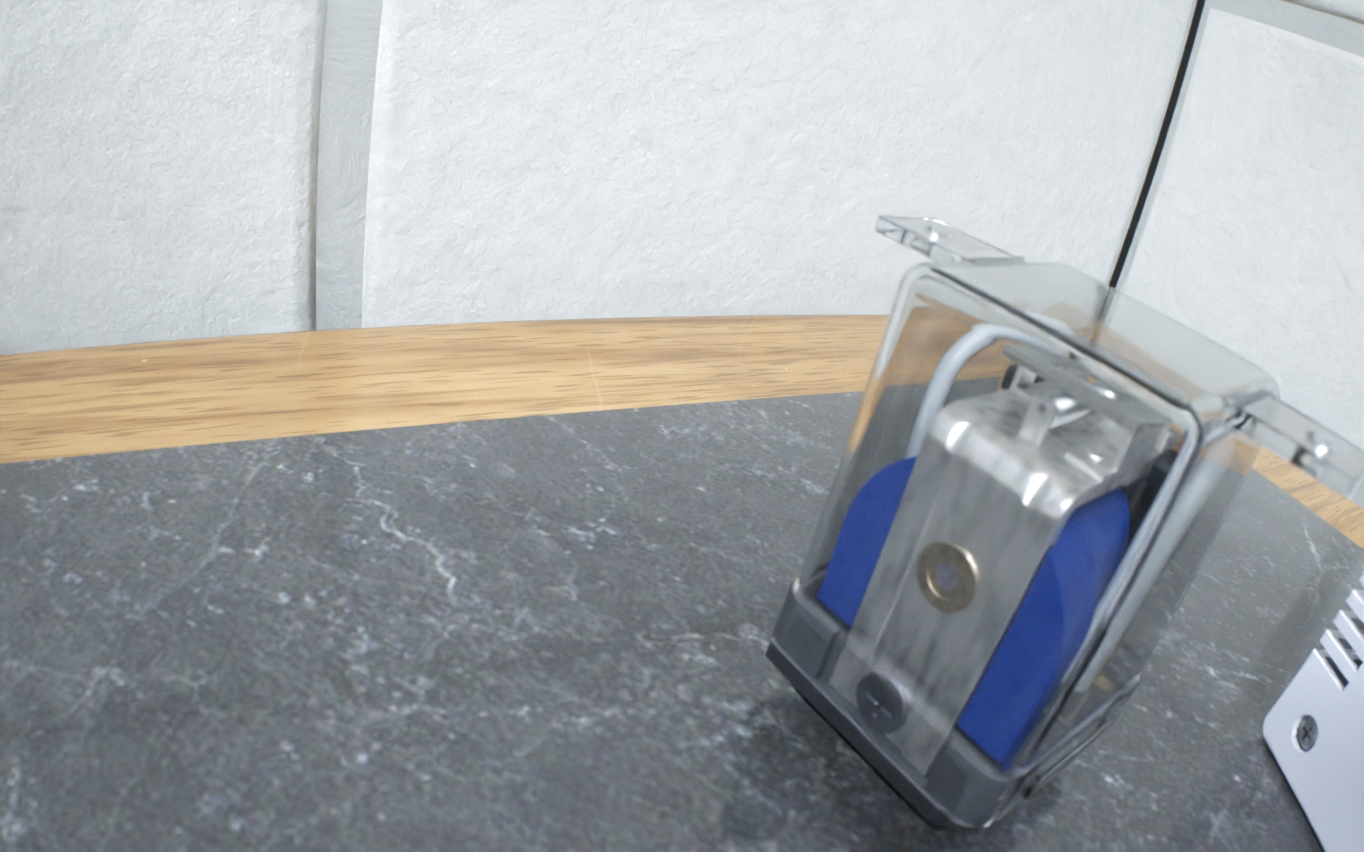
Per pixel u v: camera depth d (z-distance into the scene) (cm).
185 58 15.6
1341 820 9.0
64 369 14.5
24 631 8.9
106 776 7.6
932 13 23.8
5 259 15.6
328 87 17.7
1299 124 26.2
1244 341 29.8
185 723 8.5
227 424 14.0
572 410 16.8
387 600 11.1
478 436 15.2
